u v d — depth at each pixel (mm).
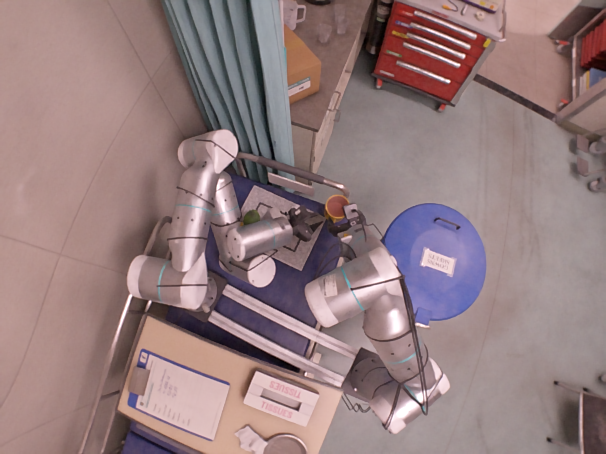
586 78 2260
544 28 2748
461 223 1242
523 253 2102
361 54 2520
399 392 688
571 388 1718
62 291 815
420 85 2177
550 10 2824
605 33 2242
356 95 2405
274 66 856
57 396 869
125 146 925
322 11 1570
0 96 465
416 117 2364
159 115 1044
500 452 1742
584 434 1577
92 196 848
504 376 1882
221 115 1171
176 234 819
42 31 491
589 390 1797
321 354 1842
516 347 1931
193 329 1212
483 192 2217
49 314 772
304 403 929
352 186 2214
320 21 1547
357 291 597
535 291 2030
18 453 766
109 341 1165
